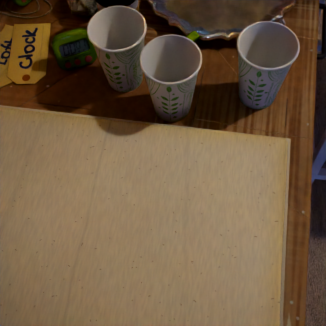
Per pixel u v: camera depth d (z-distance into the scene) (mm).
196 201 621
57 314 564
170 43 646
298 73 733
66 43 718
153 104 691
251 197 621
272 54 680
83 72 751
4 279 586
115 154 657
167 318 557
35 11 810
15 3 801
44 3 821
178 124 701
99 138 670
